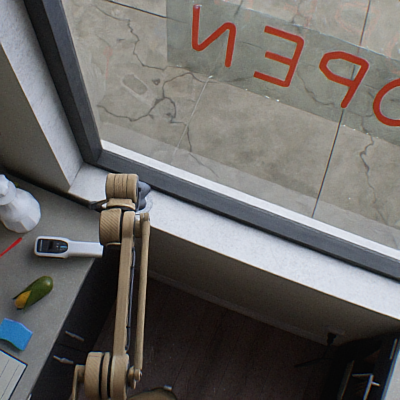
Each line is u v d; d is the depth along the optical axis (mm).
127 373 982
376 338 1727
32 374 1466
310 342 2287
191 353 2302
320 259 1504
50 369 1627
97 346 2337
